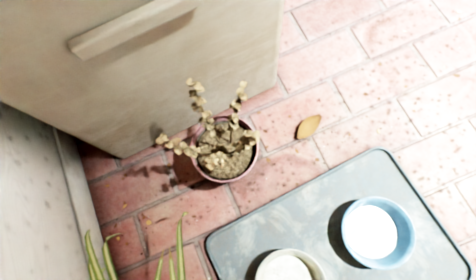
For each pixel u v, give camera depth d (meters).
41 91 0.367
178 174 0.652
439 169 0.602
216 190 0.634
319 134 0.646
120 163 0.671
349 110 0.656
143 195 0.646
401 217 0.547
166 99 0.519
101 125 0.499
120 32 0.320
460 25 0.685
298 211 0.601
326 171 0.625
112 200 0.649
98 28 0.316
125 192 0.652
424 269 0.551
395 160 0.601
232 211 0.619
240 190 0.629
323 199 0.603
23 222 0.443
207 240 0.593
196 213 0.625
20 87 0.346
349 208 0.549
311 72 0.688
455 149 0.609
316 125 0.648
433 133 0.625
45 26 0.292
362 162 0.616
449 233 0.555
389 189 0.596
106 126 0.509
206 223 0.617
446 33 0.683
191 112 0.609
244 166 0.542
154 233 0.622
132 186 0.654
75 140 0.695
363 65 0.680
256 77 0.599
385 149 0.609
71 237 0.538
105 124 0.502
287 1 0.748
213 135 0.487
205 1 0.356
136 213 0.639
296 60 0.701
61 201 0.555
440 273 0.547
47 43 0.310
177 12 0.331
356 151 0.629
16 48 0.299
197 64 0.466
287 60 0.703
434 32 0.689
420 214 0.578
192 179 0.645
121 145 0.600
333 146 0.636
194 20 0.376
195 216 0.622
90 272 0.405
